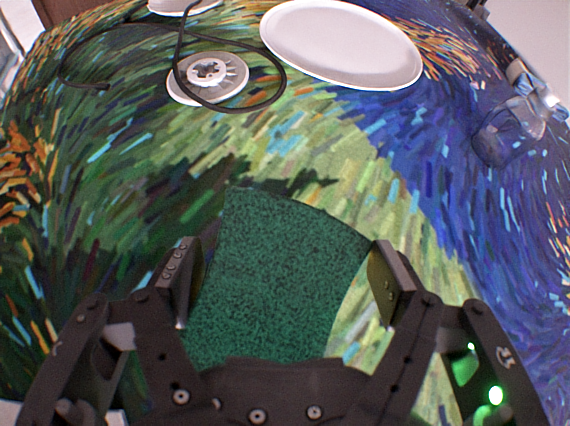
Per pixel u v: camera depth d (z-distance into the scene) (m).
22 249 0.220
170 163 0.273
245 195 0.113
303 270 0.109
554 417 0.194
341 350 0.226
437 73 0.381
